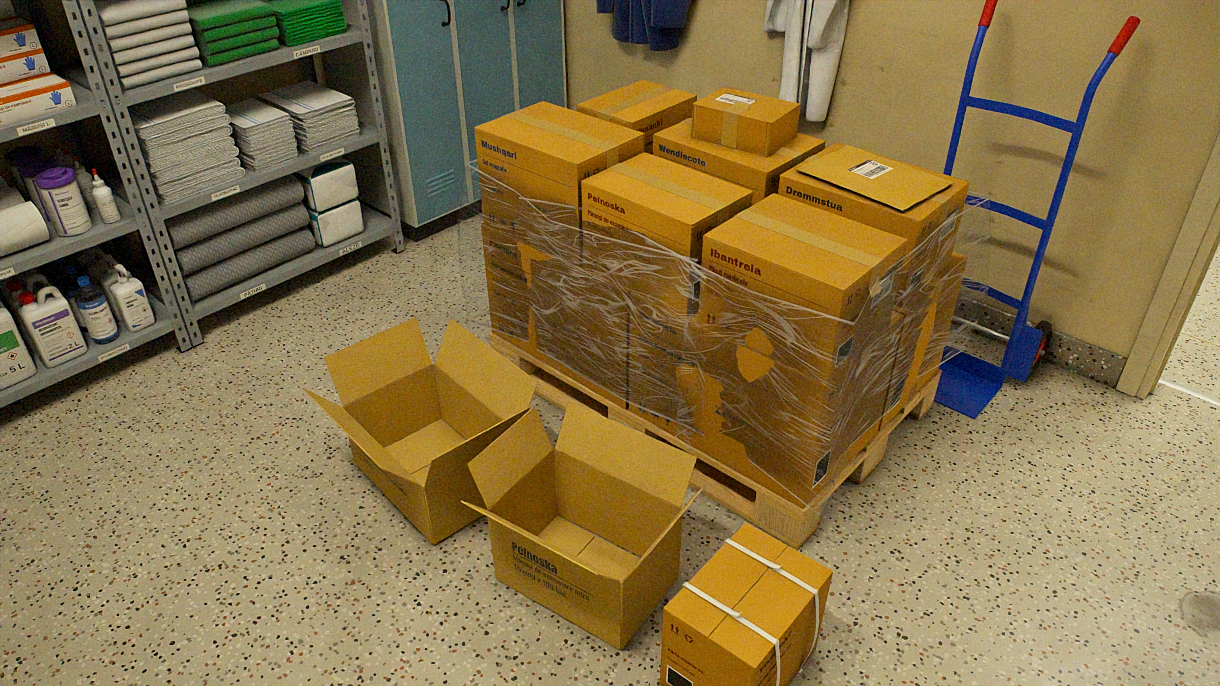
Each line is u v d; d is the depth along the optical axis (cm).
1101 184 259.7
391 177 340.6
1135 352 273.6
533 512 226.4
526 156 235.7
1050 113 260.7
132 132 260.7
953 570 223.0
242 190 295.7
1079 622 209.3
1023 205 278.8
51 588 218.5
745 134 241.4
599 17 365.0
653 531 217.8
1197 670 197.8
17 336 261.7
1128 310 270.5
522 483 216.7
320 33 297.3
